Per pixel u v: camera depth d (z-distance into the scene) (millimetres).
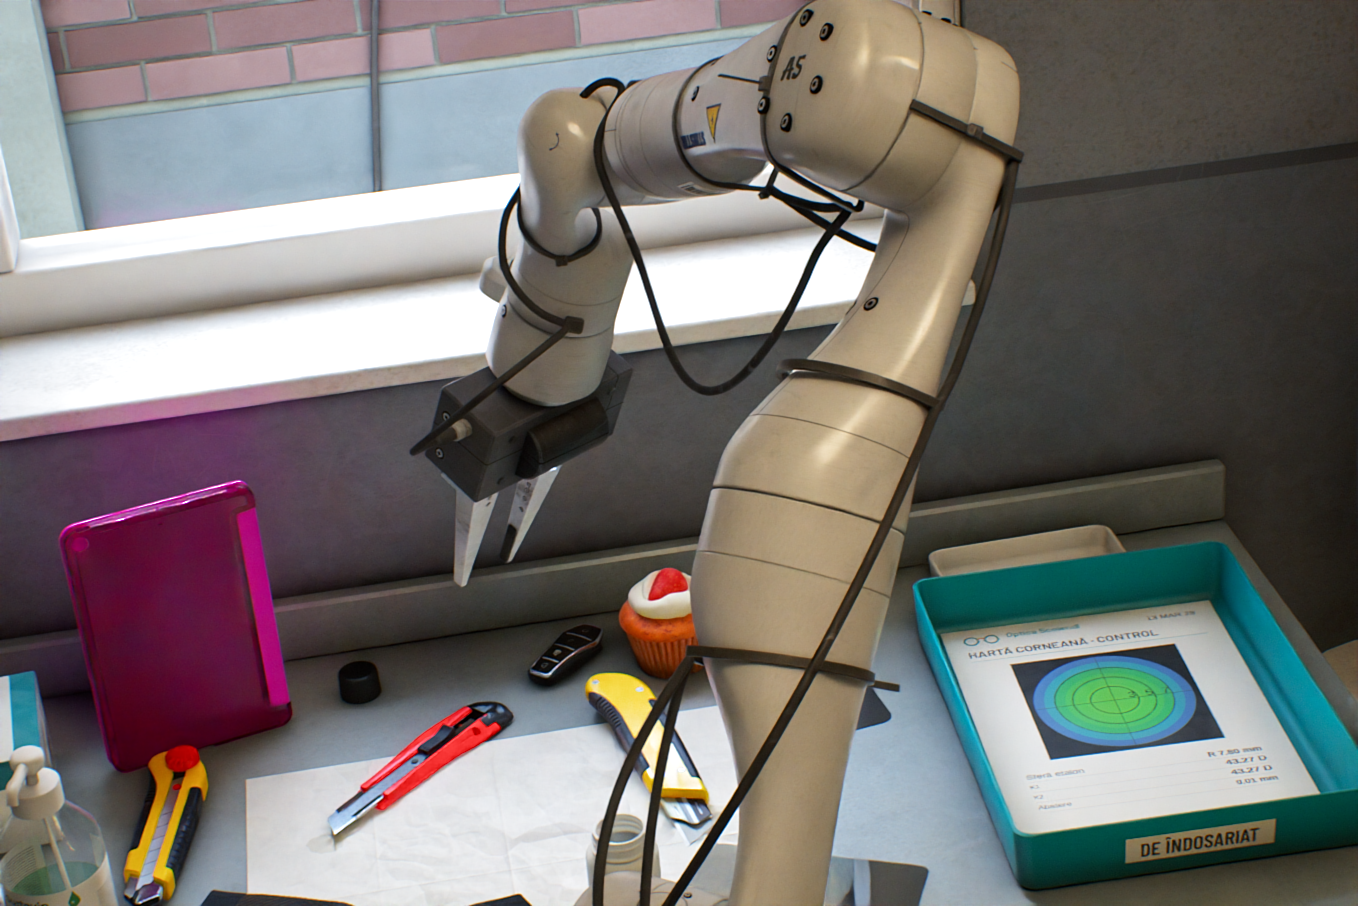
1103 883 1653
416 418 1920
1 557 1918
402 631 1976
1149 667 1864
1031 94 1880
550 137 1424
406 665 1956
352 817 1770
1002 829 1674
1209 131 1917
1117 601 1939
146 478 1907
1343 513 2095
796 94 1153
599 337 1531
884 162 1149
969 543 2023
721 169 1280
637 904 1128
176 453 1902
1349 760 1691
